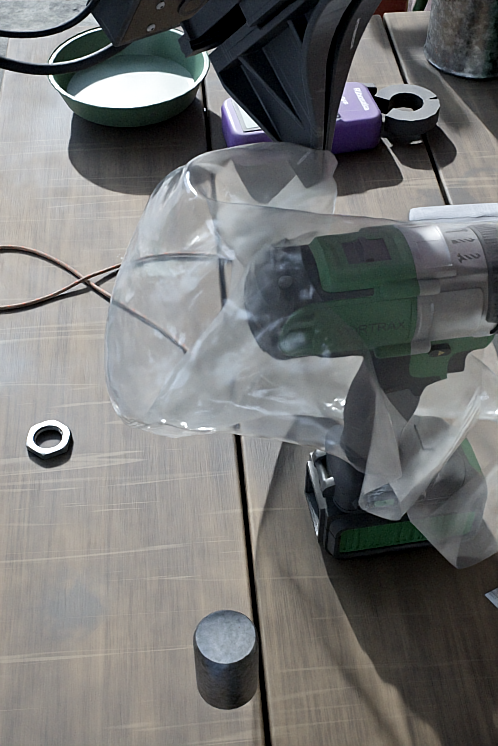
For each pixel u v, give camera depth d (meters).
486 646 0.609
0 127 0.975
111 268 0.833
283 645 0.610
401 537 0.643
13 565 0.647
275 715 0.580
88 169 0.930
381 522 0.622
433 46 1.038
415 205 0.894
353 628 0.617
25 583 0.638
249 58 0.528
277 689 0.591
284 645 0.610
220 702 0.549
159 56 1.030
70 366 0.764
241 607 0.627
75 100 0.929
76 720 0.578
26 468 0.699
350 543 0.639
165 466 0.700
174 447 0.712
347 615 0.623
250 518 0.672
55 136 0.965
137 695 0.588
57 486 0.689
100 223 0.878
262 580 0.640
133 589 0.635
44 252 0.852
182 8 0.593
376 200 0.898
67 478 0.694
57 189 0.910
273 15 0.499
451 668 0.599
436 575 0.642
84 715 0.580
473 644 0.610
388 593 0.633
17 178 0.921
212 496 0.683
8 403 0.739
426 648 0.608
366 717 0.579
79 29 1.100
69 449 0.711
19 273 0.834
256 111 0.552
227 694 0.542
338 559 0.643
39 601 0.630
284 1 0.481
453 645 0.609
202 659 0.524
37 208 0.892
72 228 0.873
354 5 0.495
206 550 0.655
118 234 0.868
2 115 0.989
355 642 0.611
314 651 0.607
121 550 0.655
